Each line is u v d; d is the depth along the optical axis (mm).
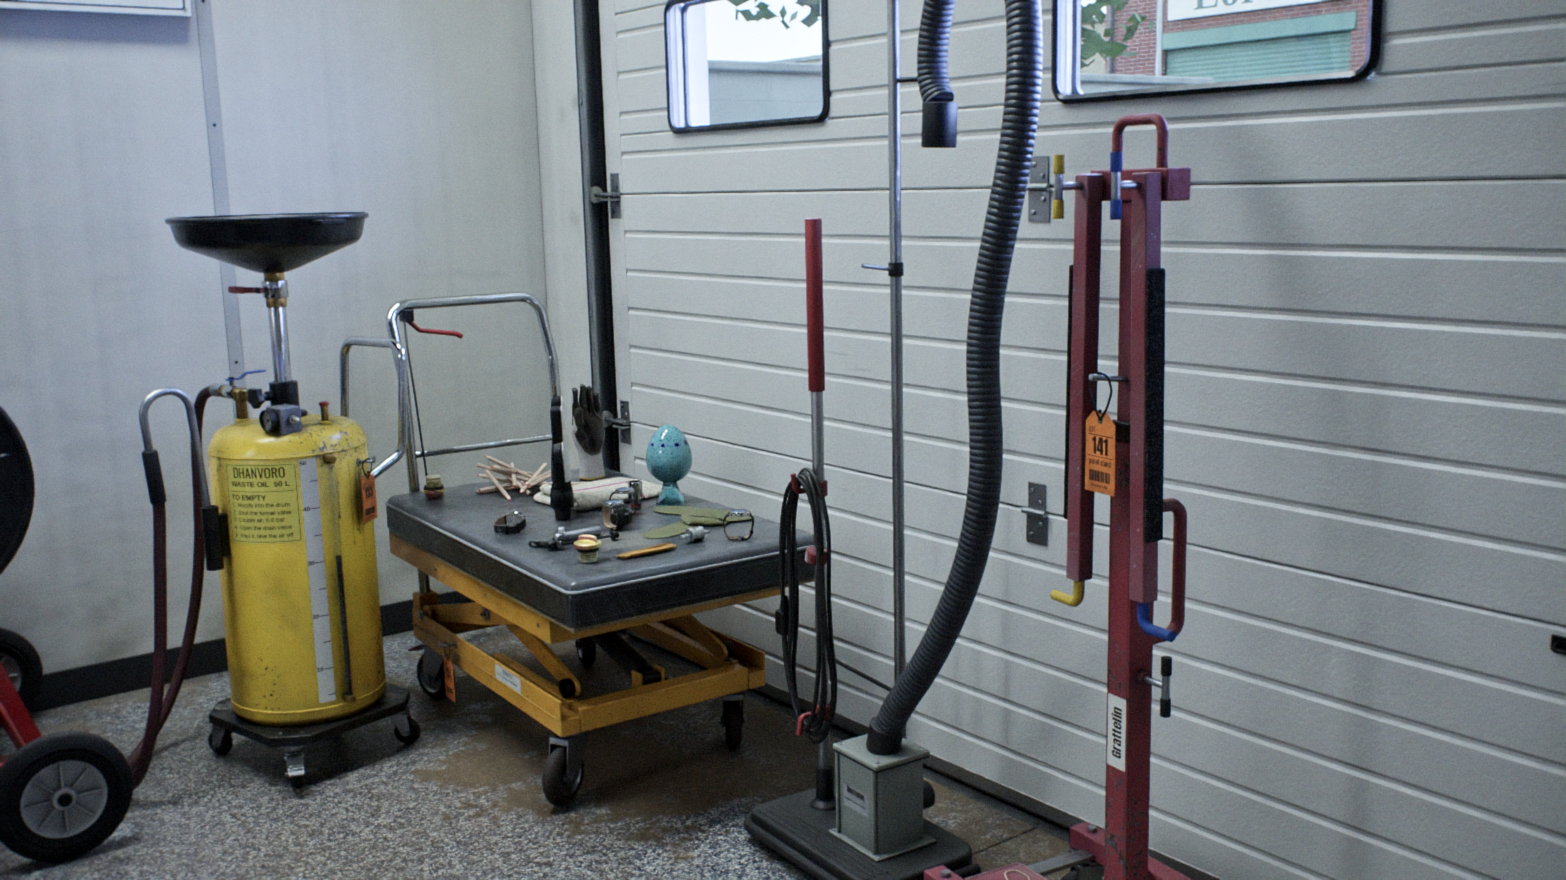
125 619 3639
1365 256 2111
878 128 2917
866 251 2995
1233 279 2295
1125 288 1823
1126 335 1831
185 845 2785
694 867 2642
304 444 2993
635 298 3747
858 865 2501
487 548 2945
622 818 2855
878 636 3124
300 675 3054
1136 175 1738
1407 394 2088
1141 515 1795
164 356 3617
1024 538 2736
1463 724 2081
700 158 3432
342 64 3795
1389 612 2152
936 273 2836
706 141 3403
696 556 2800
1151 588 1813
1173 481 2444
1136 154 2415
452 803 2945
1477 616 2044
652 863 2662
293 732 3045
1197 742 2469
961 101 2723
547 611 2719
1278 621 2311
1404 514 2113
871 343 3019
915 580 3007
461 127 4017
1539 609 1972
